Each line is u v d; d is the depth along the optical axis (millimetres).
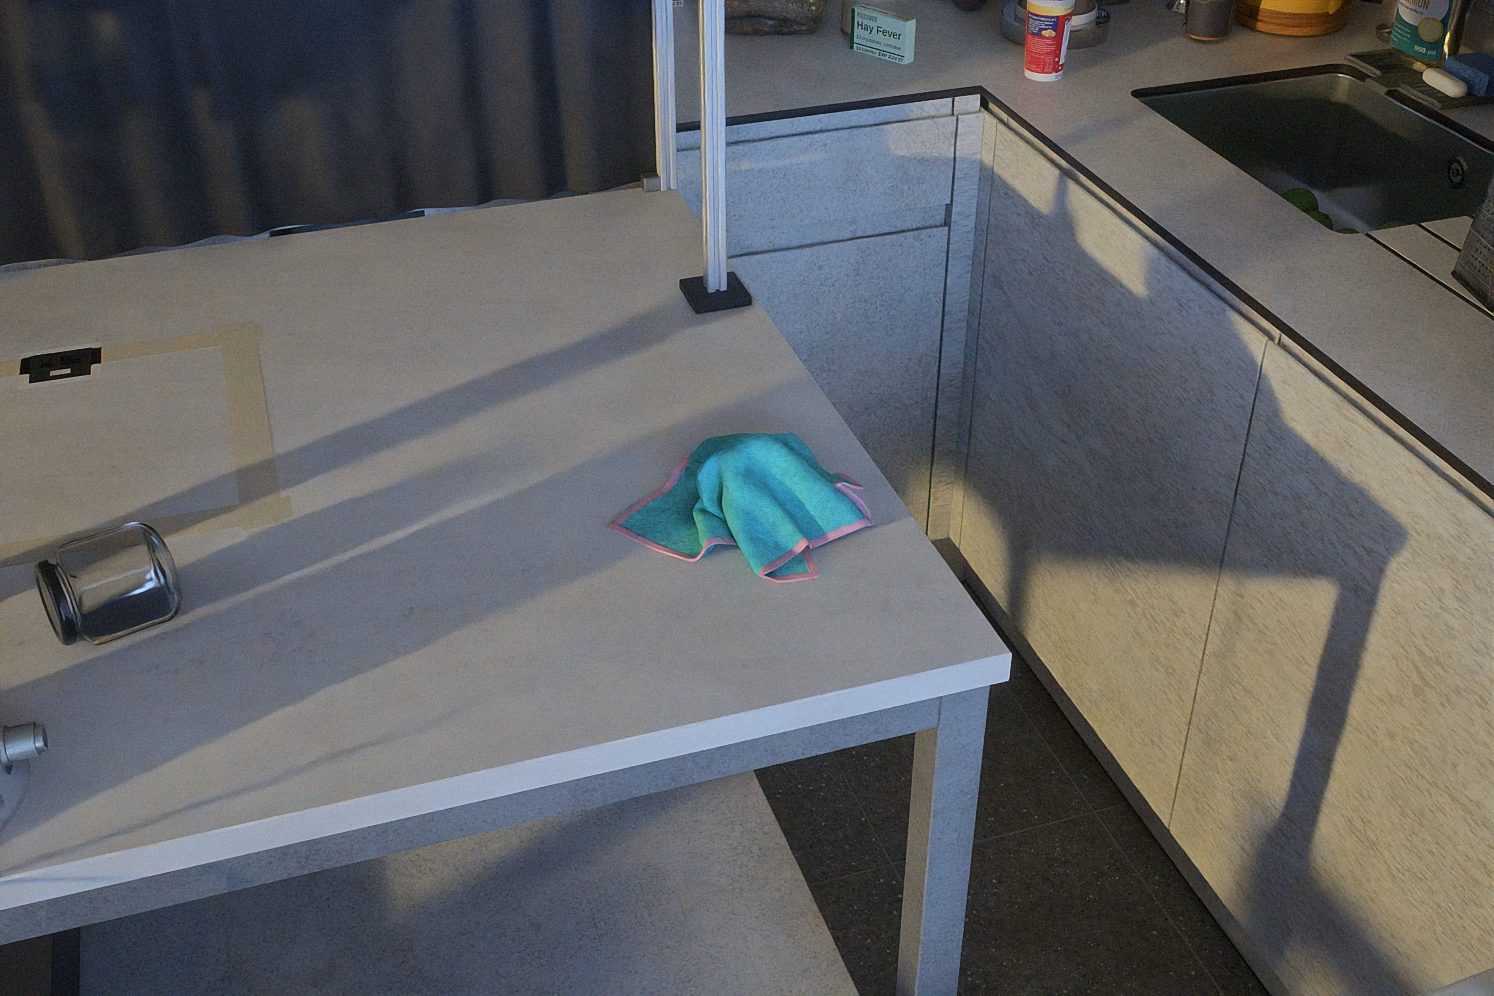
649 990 1736
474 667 1194
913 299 2280
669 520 1344
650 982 1745
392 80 1772
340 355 1580
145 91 1687
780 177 2111
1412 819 1552
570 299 1676
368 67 1750
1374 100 2137
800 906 1832
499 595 1265
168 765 1110
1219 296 1733
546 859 1891
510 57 1789
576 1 1776
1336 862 1686
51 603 1191
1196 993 2014
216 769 1106
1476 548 1399
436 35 1754
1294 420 1618
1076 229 1975
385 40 1746
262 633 1227
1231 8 2213
